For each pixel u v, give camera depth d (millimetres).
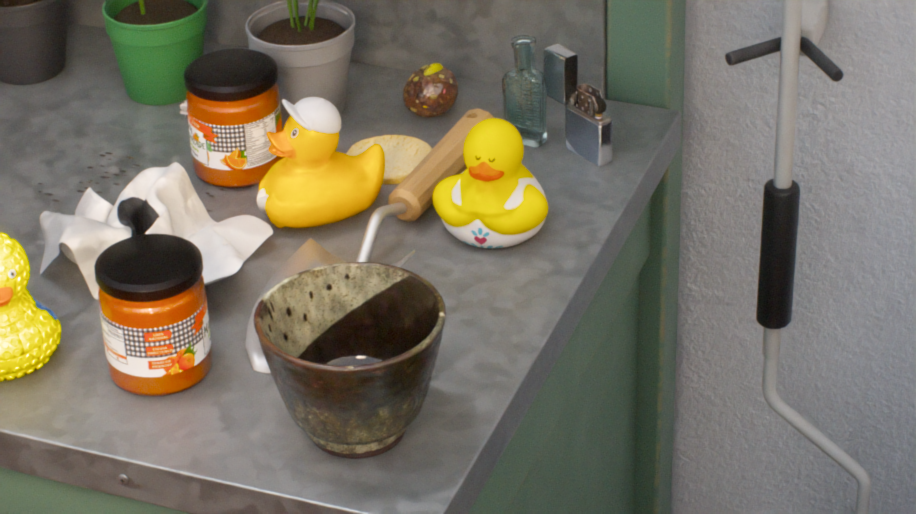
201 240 1434
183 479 1250
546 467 1520
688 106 1686
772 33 1627
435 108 1584
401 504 1218
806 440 1810
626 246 1598
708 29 1645
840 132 1649
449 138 1510
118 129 1599
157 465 1254
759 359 1785
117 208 1427
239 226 1442
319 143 1438
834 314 1736
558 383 1481
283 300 1262
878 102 1624
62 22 1655
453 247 1445
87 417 1295
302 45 1543
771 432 1819
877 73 1611
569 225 1465
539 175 1522
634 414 1751
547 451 1515
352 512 1215
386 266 1273
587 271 1418
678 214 1689
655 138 1562
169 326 1284
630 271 1622
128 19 1613
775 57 1636
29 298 1335
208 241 1429
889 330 1725
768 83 1650
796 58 1541
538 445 1459
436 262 1430
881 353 1739
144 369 1297
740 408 1817
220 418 1291
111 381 1326
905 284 1697
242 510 1246
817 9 1572
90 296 1408
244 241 1438
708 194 1721
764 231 1615
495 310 1380
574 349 1506
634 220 1515
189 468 1251
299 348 1274
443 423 1281
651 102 1605
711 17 1638
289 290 1265
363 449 1246
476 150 1415
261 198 1462
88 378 1330
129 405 1305
